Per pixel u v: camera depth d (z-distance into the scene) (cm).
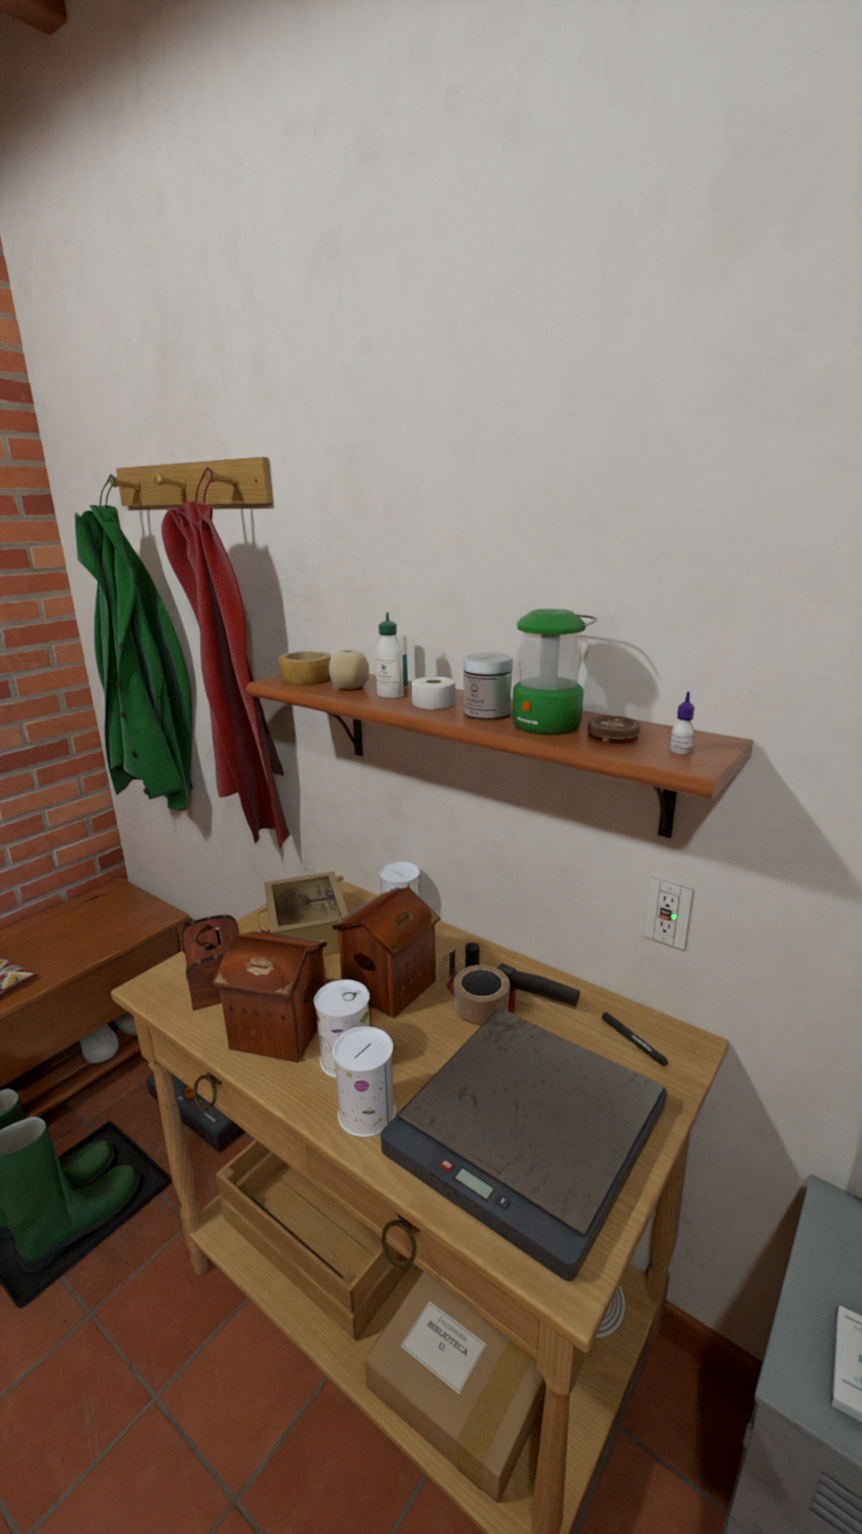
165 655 177.5
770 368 84.5
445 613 124.9
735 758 91.6
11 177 163.8
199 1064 113.7
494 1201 85.2
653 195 86.6
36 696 203.4
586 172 90.3
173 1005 124.7
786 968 105.9
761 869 103.7
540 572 111.2
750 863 104.4
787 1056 110.1
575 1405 121.1
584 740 99.2
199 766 190.7
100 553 164.2
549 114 90.9
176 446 156.4
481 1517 107.8
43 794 210.8
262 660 160.5
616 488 100.0
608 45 84.8
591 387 97.9
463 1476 112.4
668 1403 133.4
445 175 101.5
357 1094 95.4
